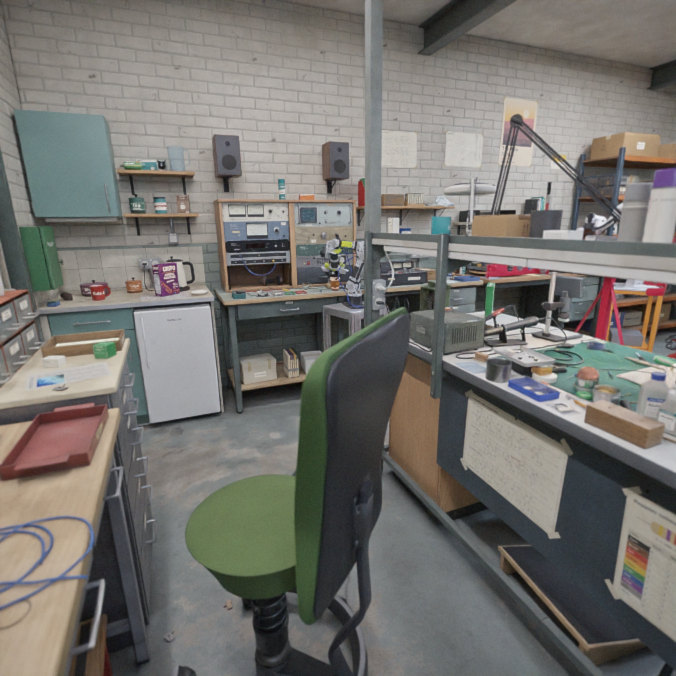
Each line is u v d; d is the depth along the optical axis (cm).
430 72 362.1
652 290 200.9
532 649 136.8
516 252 116.5
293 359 326.2
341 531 90.5
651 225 88.8
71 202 263.4
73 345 143.3
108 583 130.5
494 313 188.1
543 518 125.9
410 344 175.8
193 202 317.3
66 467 86.7
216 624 146.8
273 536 102.4
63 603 56.1
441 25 330.3
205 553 100.3
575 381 126.7
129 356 269.4
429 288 194.4
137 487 150.1
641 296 488.8
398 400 211.5
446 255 144.3
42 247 239.4
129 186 298.9
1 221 221.2
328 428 70.0
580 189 448.6
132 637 130.7
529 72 398.8
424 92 364.3
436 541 183.4
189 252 323.8
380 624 146.0
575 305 418.9
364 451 91.4
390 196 356.0
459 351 162.5
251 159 325.1
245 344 359.2
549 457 121.1
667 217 86.8
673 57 424.0
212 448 262.0
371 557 175.2
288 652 125.2
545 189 440.8
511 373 140.9
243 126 317.2
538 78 404.2
